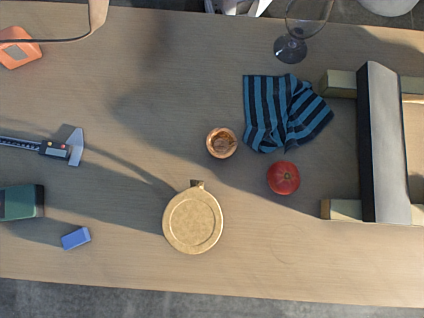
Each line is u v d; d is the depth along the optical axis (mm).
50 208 522
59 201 525
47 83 577
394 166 485
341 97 583
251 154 553
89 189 531
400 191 483
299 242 518
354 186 543
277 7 1541
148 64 591
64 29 605
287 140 540
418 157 558
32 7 616
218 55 599
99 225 517
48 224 516
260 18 621
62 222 517
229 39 608
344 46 610
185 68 591
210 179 540
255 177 543
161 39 605
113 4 1524
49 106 566
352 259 513
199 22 616
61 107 566
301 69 596
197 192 445
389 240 522
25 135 552
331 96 575
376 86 497
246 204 531
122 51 596
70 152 537
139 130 559
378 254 516
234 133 562
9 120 558
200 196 444
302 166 550
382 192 456
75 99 571
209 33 610
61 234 513
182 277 501
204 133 560
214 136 529
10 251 504
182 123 564
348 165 552
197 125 564
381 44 613
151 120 564
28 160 541
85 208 524
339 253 515
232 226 522
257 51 603
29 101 568
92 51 595
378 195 454
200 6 1335
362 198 489
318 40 612
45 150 531
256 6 971
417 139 566
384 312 1213
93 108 567
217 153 513
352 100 582
